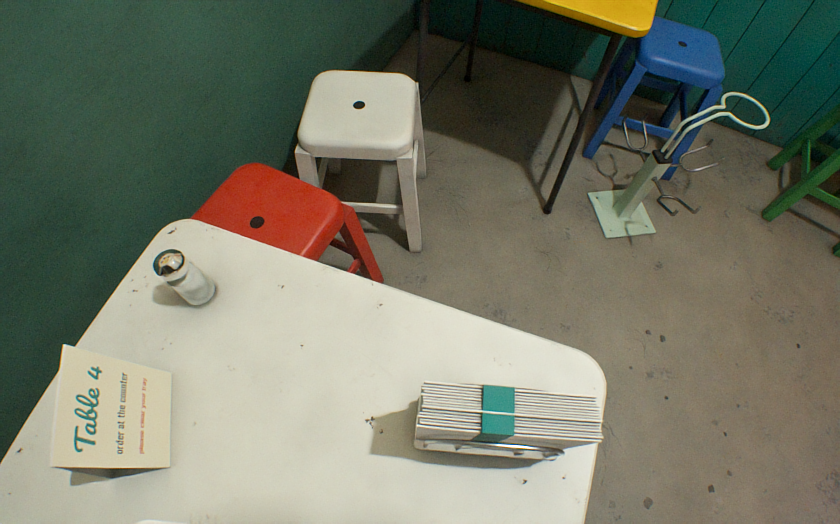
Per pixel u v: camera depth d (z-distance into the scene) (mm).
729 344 1233
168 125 856
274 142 1249
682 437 1093
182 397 424
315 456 404
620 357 1202
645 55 1223
